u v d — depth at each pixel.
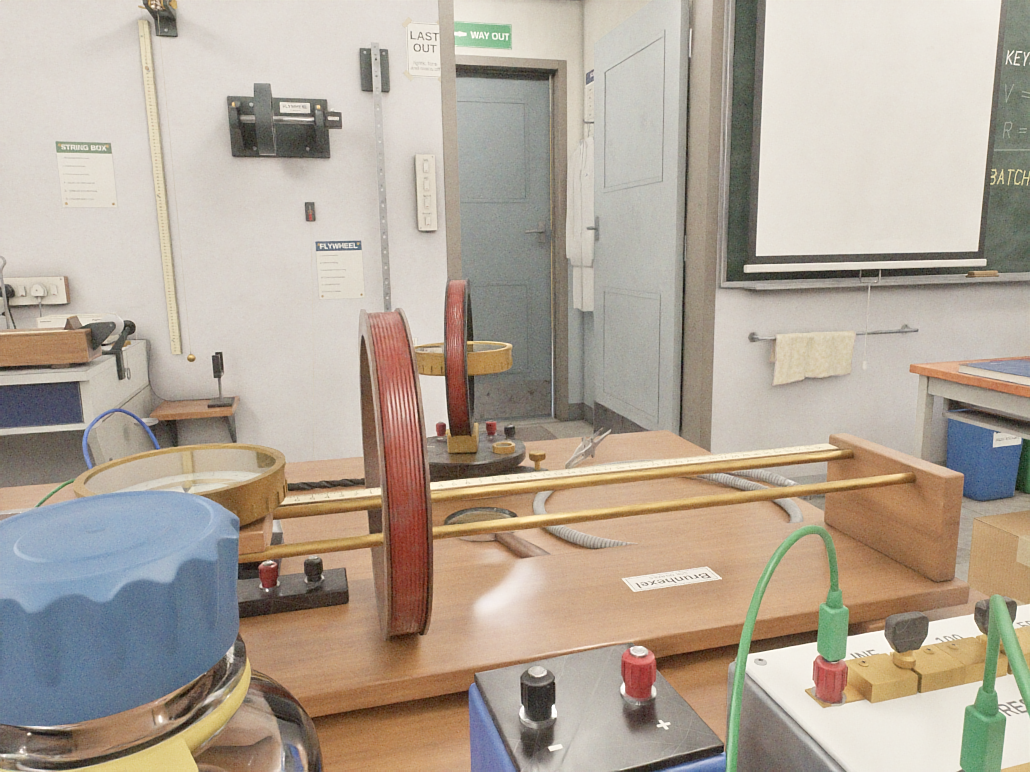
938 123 2.830
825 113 2.695
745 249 2.836
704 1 2.699
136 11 2.188
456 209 2.531
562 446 1.009
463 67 4.110
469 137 4.228
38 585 0.128
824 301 2.988
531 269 4.456
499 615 0.493
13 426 1.725
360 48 2.357
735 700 0.222
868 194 2.801
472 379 0.886
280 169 2.365
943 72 2.798
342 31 2.345
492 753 0.261
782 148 2.673
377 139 2.373
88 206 2.239
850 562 0.566
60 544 0.144
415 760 0.396
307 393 2.507
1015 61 3.017
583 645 0.455
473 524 0.457
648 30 3.058
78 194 2.227
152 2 2.076
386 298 2.523
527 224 4.403
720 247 2.812
